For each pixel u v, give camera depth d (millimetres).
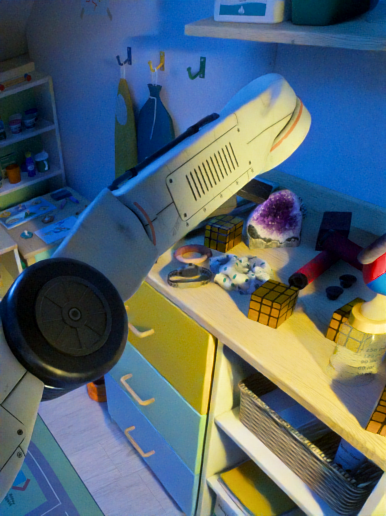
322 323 811
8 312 336
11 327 333
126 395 1507
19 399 333
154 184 418
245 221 1096
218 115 505
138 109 1588
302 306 851
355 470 832
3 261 2275
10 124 2185
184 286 963
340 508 821
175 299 958
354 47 716
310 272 866
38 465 1786
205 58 1218
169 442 1317
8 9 1960
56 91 2122
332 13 756
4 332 345
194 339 955
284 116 489
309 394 712
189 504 1366
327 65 932
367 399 683
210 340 906
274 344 800
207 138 449
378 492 675
